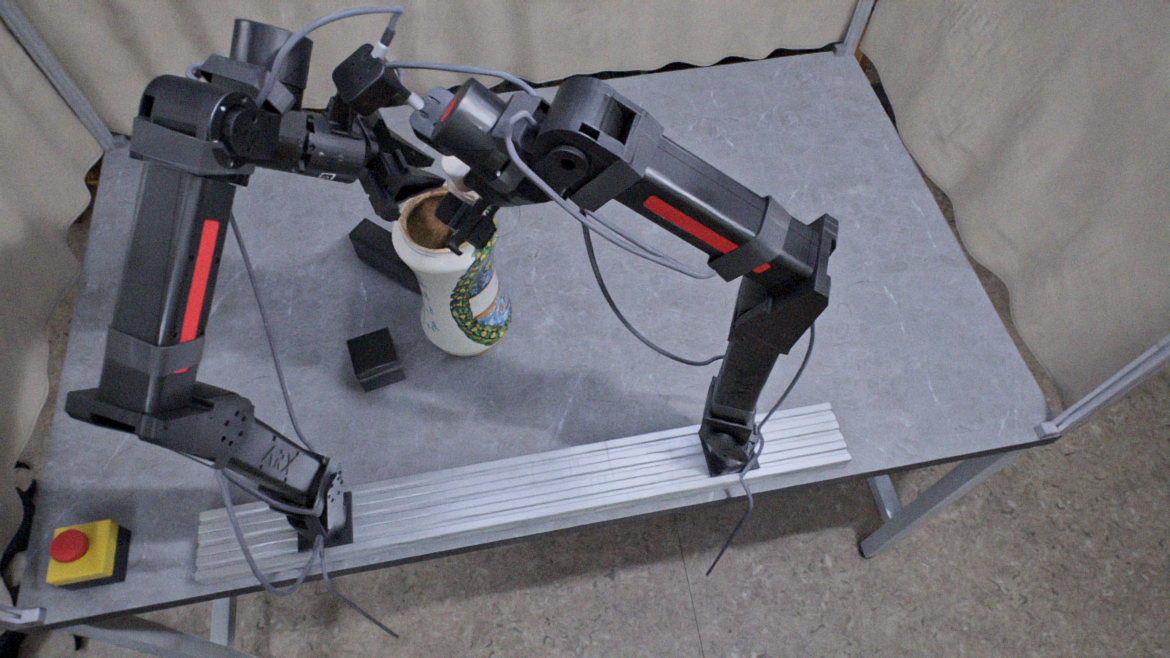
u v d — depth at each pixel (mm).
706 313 1174
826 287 613
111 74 1262
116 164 1332
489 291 1042
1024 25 1045
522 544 1741
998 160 1136
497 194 670
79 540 910
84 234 2205
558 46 1383
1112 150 948
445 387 1106
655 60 1446
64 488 1025
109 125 1360
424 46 1326
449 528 968
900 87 1373
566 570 1710
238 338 1148
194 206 547
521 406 1091
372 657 1615
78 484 1028
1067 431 1055
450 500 992
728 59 1902
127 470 1039
